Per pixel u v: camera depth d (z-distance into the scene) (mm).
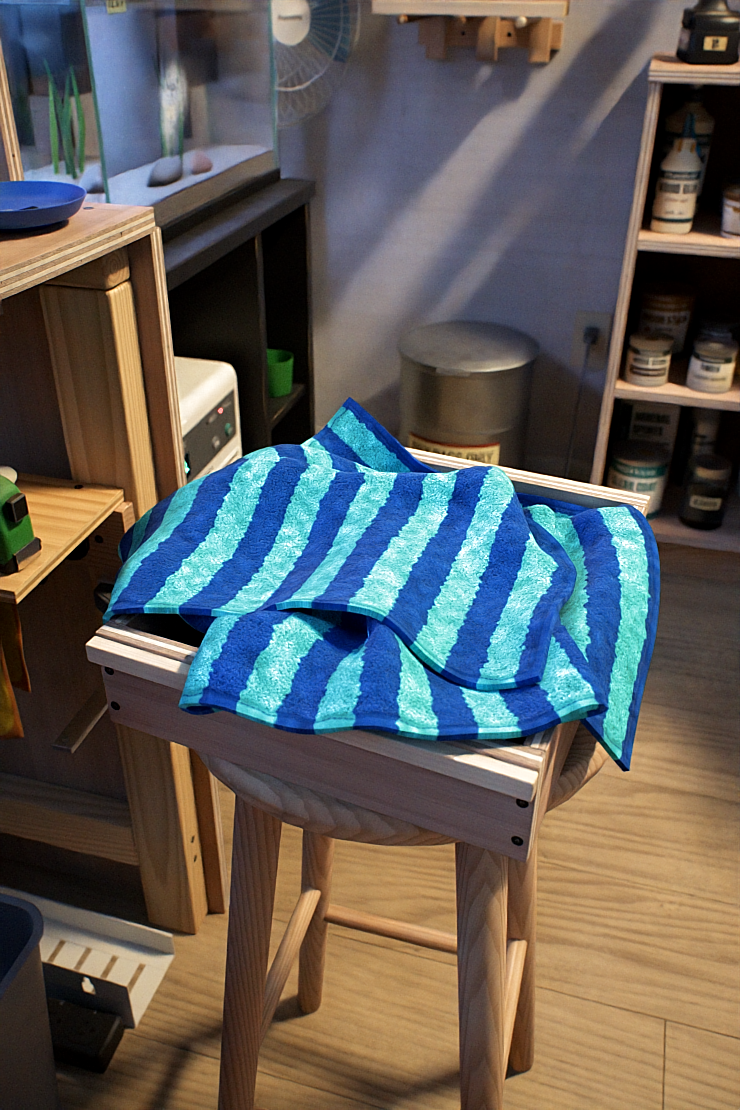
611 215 1774
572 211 1790
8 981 780
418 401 1771
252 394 1446
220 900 1164
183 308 1405
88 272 735
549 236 1824
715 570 1795
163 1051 1030
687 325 1712
